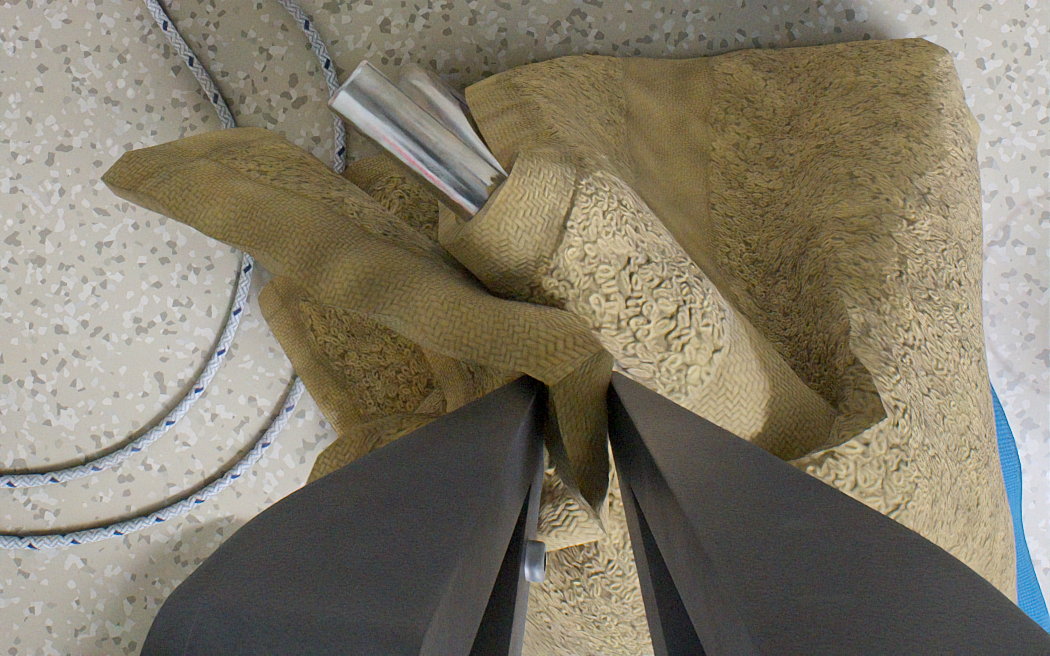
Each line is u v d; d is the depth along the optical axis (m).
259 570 0.071
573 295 0.130
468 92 0.213
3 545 0.263
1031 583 0.257
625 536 0.132
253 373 0.265
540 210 0.131
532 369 0.121
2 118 0.264
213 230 0.149
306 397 0.264
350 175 0.216
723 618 0.069
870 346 0.139
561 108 0.189
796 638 0.061
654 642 0.103
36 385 0.265
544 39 0.262
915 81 0.216
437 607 0.067
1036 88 0.261
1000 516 0.156
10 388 0.265
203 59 0.263
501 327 0.125
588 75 0.224
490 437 0.103
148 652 0.063
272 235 0.144
